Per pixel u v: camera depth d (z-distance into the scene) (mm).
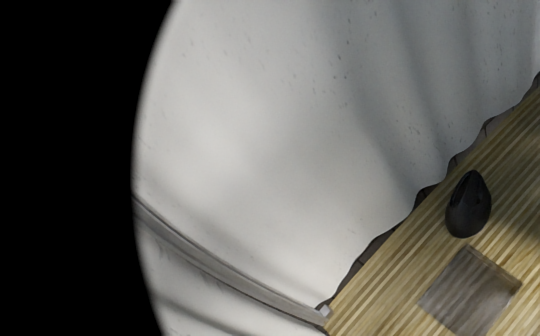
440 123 644
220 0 198
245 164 325
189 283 239
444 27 494
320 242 515
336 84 380
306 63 328
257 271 406
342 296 592
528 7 638
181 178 234
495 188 713
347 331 560
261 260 397
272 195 385
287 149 380
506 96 774
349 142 454
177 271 224
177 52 181
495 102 765
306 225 471
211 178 277
